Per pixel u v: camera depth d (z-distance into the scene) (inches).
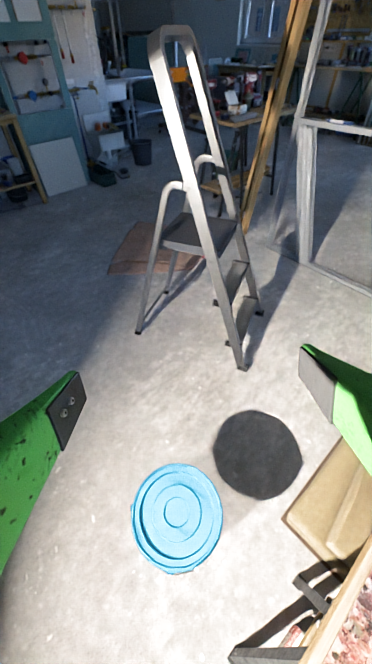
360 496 37.78
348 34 170.07
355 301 73.64
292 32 58.31
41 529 41.00
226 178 48.57
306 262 83.97
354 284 78.00
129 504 43.00
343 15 167.29
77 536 40.36
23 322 70.67
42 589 36.51
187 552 30.13
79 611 35.05
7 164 120.02
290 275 81.88
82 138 133.70
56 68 105.21
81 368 60.64
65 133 118.84
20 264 88.56
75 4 102.85
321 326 67.74
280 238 96.34
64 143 119.94
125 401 55.03
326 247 91.89
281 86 65.04
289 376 58.23
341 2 165.99
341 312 70.91
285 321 69.12
